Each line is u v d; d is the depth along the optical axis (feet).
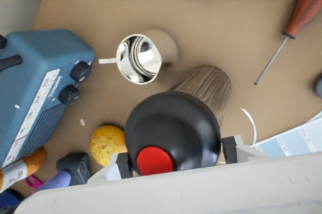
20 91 1.147
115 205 0.504
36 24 1.525
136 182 0.551
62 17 1.460
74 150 1.703
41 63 1.083
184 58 1.313
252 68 1.228
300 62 1.159
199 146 0.671
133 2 1.314
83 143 1.664
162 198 0.497
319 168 0.489
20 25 1.575
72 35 1.389
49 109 1.376
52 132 1.642
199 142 0.674
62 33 1.342
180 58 1.320
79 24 1.440
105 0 1.356
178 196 0.494
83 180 1.607
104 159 1.494
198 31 1.256
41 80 1.129
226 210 0.445
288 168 0.505
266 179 0.490
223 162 1.403
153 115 0.693
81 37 1.459
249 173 0.513
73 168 1.561
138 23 1.336
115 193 0.534
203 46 1.269
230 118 1.326
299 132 1.236
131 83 1.443
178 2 1.248
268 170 0.510
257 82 1.195
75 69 1.287
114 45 1.411
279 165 0.517
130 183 0.552
